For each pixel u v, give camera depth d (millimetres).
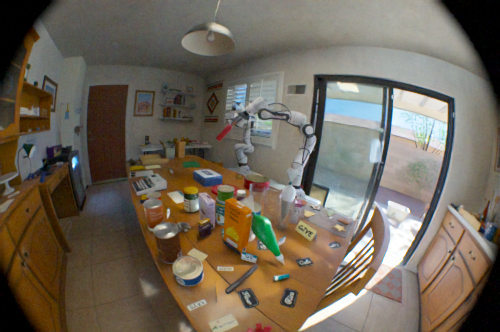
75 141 1546
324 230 662
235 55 2100
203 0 782
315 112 1777
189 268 366
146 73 2361
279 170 2242
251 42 1637
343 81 1418
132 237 1321
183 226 580
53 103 911
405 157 3798
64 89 1040
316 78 1642
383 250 236
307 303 309
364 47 1045
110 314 498
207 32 808
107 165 2379
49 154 900
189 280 332
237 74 2553
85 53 1014
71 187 1173
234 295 335
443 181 723
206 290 337
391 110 1098
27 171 490
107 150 2309
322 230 662
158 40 1417
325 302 288
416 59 639
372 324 553
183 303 283
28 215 284
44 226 458
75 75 1099
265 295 341
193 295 314
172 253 394
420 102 1772
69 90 1122
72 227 1057
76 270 645
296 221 708
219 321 254
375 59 1011
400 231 1743
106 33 840
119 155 2533
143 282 877
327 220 754
